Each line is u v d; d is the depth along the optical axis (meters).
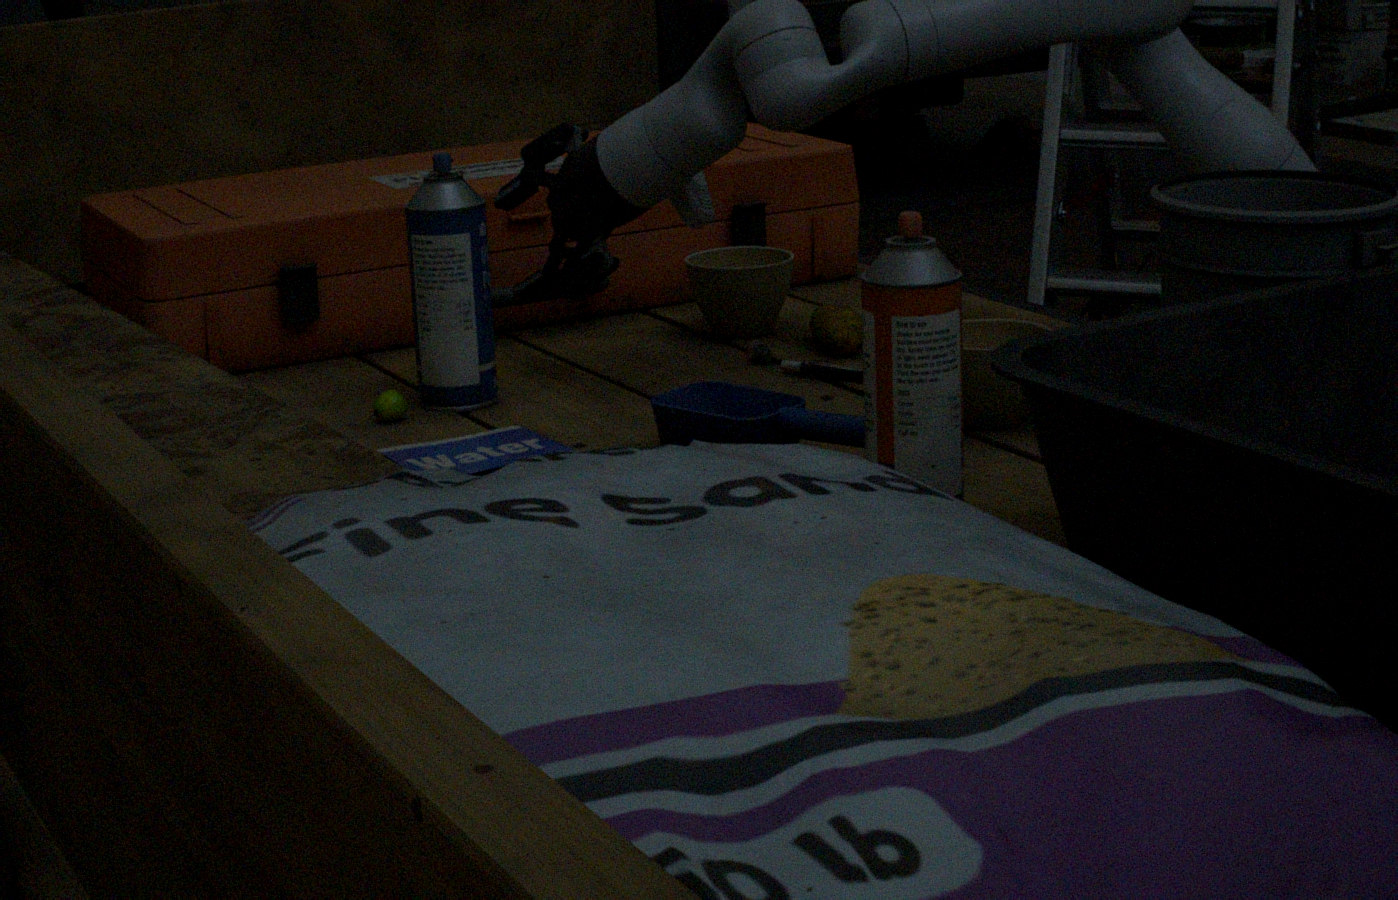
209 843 0.420
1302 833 0.637
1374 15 7.457
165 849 0.458
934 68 1.725
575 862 0.279
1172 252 1.600
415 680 0.341
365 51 2.401
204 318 1.937
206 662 0.395
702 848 0.596
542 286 1.848
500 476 0.914
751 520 0.859
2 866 0.669
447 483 0.953
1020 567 0.803
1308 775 0.659
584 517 0.862
